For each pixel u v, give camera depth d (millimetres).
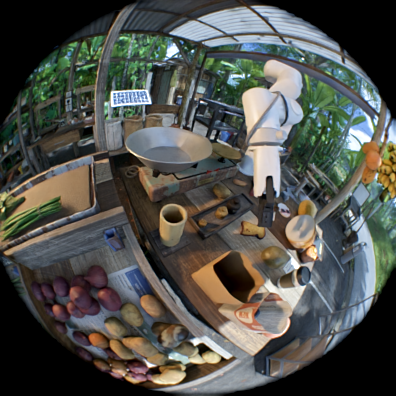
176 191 424
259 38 520
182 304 754
